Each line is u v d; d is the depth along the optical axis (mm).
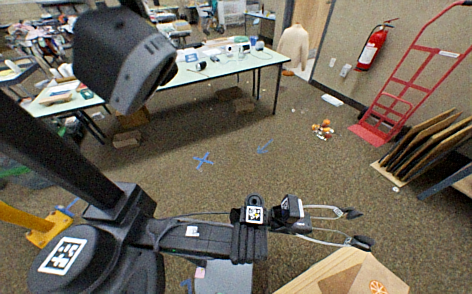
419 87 1413
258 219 294
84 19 127
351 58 2087
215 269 933
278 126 2067
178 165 1695
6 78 1514
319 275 574
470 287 942
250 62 1687
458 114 1332
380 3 1661
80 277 209
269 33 4829
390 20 1558
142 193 332
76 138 2098
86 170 238
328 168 1576
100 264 230
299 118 2163
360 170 1541
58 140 202
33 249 1198
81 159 231
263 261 1078
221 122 2186
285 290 551
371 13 1753
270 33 4789
